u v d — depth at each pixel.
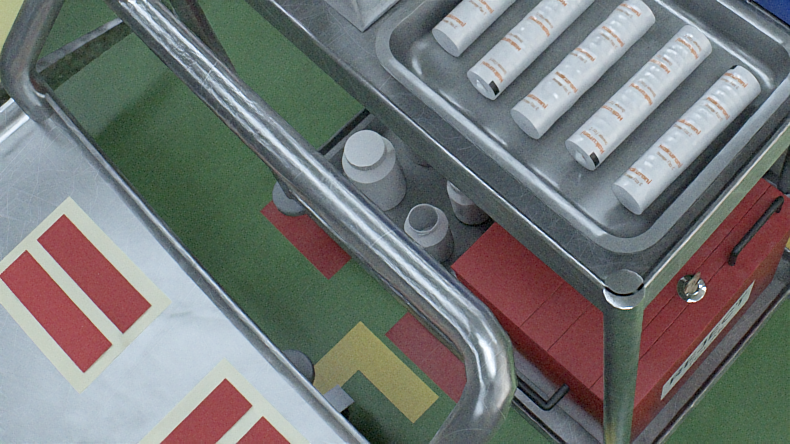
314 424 0.606
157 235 0.677
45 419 0.613
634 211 0.661
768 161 0.690
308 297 1.537
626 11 0.720
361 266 1.404
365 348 1.489
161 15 0.627
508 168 0.659
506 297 1.119
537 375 1.221
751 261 1.123
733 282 1.112
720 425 1.399
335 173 0.566
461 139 0.706
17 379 0.627
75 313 0.649
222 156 1.674
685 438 1.393
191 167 1.666
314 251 1.576
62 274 0.666
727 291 1.107
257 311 1.528
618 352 0.692
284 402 0.614
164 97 1.741
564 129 0.704
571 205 0.643
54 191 0.700
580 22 0.749
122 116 1.725
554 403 1.119
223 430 0.605
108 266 0.667
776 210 1.148
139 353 0.635
